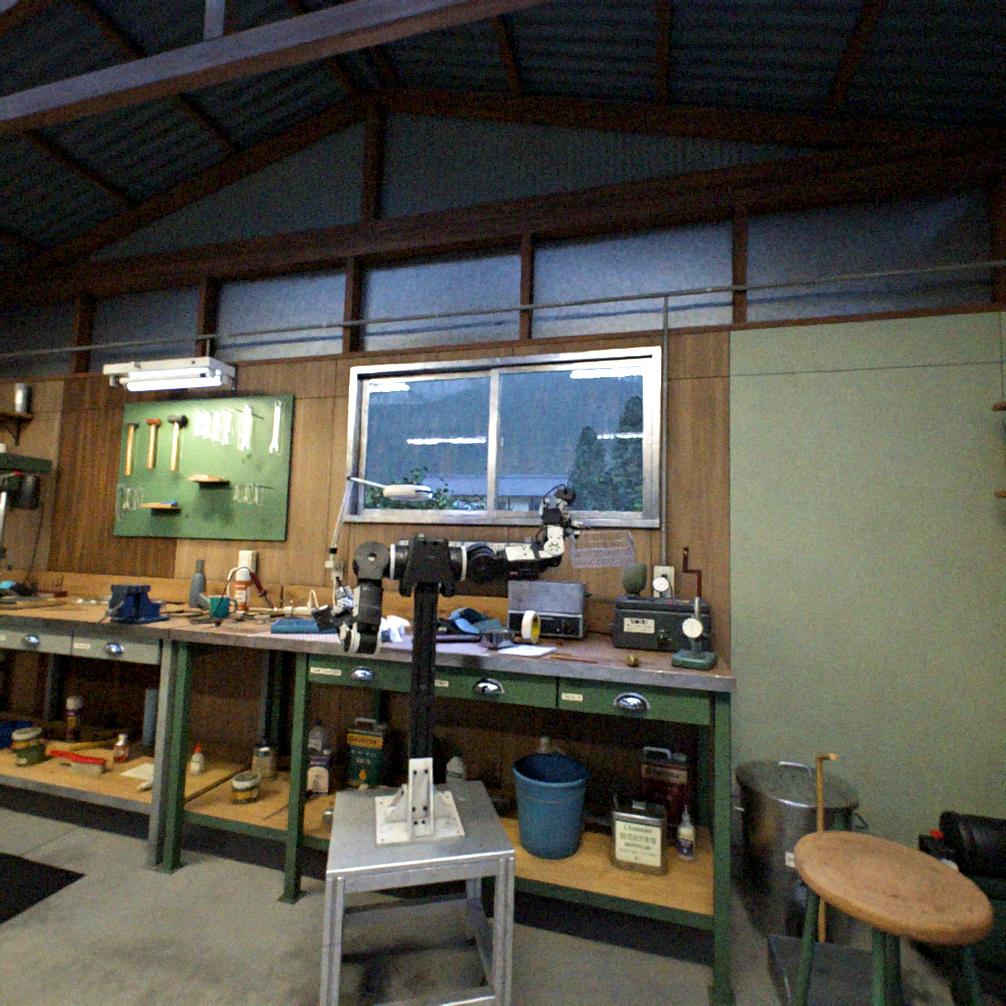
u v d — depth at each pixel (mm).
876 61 1955
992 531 1894
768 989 1509
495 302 2558
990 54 1817
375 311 2729
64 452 3108
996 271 1997
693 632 1620
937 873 1067
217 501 2774
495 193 2613
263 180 3000
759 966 1592
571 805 1771
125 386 2734
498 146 2632
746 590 2089
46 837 2154
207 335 2861
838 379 2062
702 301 2304
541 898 1871
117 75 1850
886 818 1909
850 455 2031
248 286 2956
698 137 2352
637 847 1714
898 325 2023
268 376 2769
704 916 1517
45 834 2175
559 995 1468
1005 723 1840
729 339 2190
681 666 1593
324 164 2901
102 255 3281
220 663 2708
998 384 1924
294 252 2787
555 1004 1438
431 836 1357
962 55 1853
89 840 2142
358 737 2224
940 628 1912
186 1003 1408
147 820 2305
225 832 2229
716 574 2123
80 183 2986
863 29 1805
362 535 2552
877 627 1963
